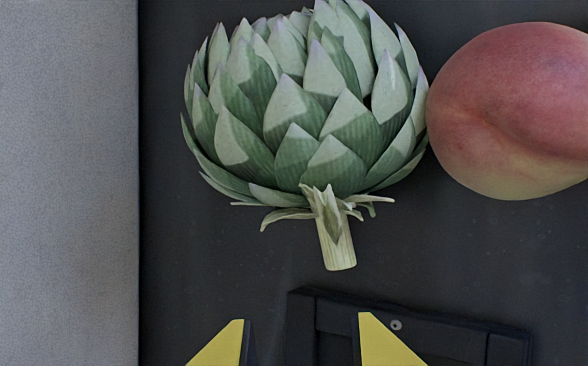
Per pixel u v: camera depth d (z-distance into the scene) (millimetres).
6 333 502
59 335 536
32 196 501
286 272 551
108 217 554
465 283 502
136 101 559
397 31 491
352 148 413
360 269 529
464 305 505
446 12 478
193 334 590
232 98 416
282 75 406
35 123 495
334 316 523
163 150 572
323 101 408
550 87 390
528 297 489
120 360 585
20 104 484
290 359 542
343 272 534
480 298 500
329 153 406
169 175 574
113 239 561
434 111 420
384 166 428
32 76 488
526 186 415
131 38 547
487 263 495
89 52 520
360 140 412
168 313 595
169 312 595
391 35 431
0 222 486
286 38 416
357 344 260
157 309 599
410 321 503
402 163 435
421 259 511
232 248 564
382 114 417
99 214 547
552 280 481
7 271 495
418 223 507
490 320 500
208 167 436
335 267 463
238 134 414
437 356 501
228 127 414
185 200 572
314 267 542
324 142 404
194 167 565
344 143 411
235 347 260
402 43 441
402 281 519
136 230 577
